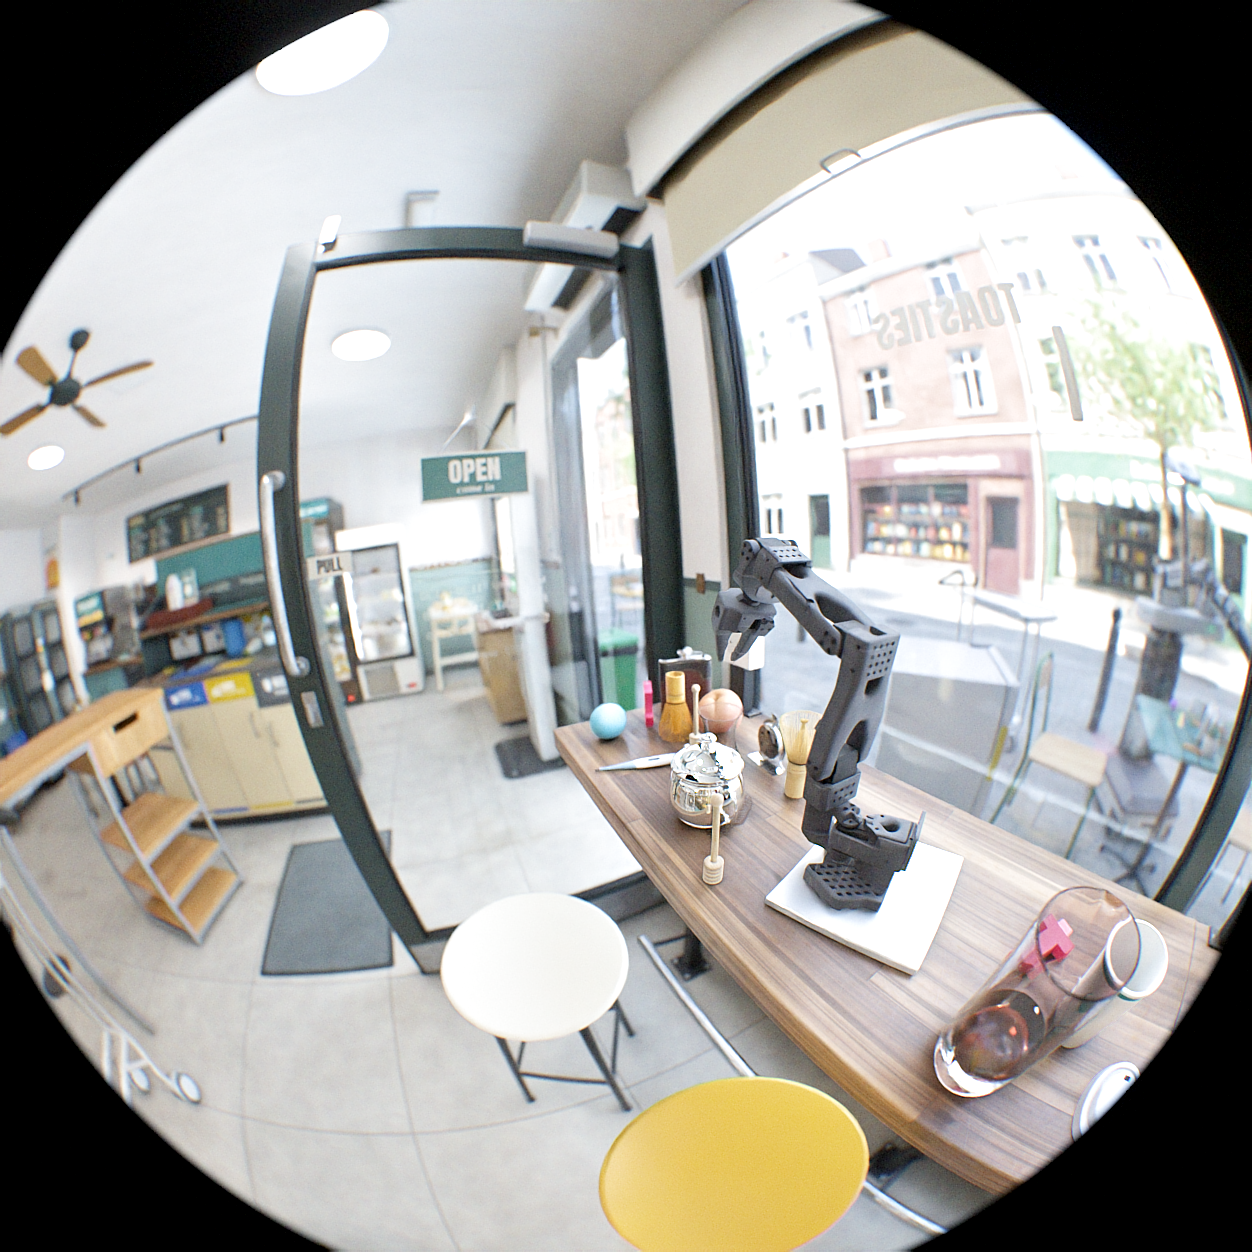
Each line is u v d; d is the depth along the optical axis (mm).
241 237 506
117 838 622
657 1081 643
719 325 723
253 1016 560
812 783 345
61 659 1415
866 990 207
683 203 599
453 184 737
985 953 188
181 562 1526
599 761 627
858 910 283
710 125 370
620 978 493
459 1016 832
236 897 1056
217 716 1403
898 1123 87
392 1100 482
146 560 2448
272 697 1546
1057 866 228
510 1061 516
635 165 604
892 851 278
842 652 305
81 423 647
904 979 203
